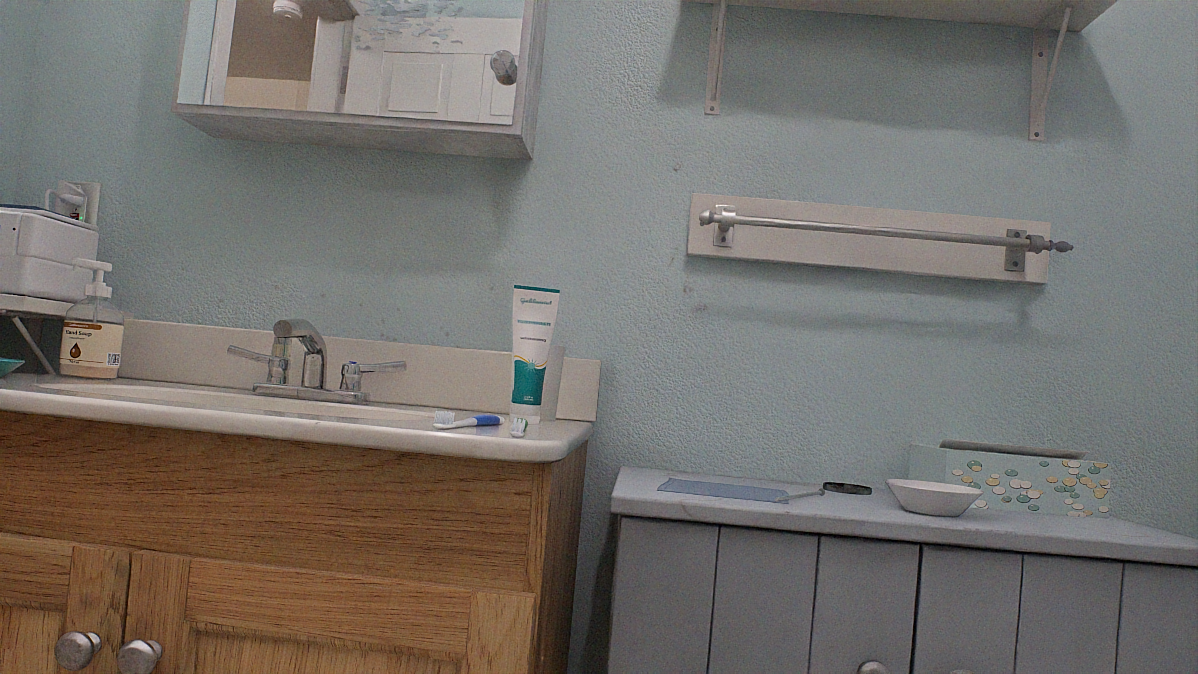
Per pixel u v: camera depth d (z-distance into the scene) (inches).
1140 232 48.89
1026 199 49.31
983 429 48.73
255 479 30.63
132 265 51.73
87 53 52.64
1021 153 49.47
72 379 42.40
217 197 51.70
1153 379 48.40
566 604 43.37
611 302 50.17
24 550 30.16
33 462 31.08
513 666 29.09
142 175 52.02
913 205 49.62
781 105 50.31
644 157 50.54
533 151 50.59
